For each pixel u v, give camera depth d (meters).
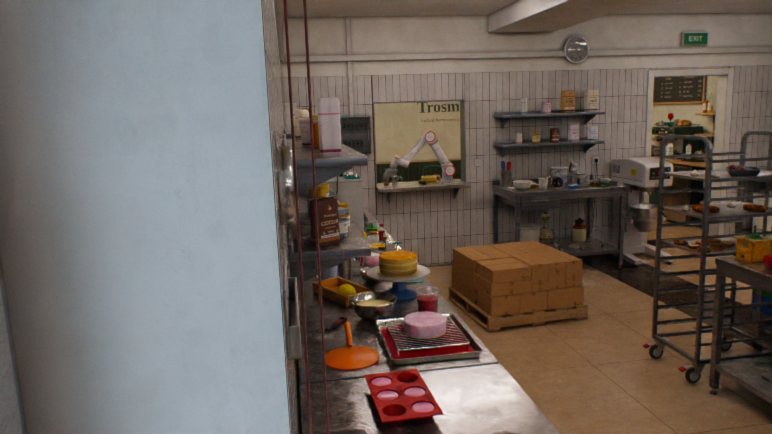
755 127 7.133
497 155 6.659
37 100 0.659
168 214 0.702
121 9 0.658
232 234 0.719
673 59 6.820
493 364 2.024
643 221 6.412
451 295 5.533
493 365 2.016
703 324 4.712
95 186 0.684
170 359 0.731
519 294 4.748
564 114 6.405
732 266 3.345
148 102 0.679
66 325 0.704
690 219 8.351
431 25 6.306
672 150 8.678
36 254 0.686
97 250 0.696
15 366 0.696
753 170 3.635
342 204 2.182
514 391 1.827
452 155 11.473
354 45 6.209
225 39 0.681
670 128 8.693
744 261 3.372
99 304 0.706
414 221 6.625
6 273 0.684
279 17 3.259
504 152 6.552
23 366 0.704
